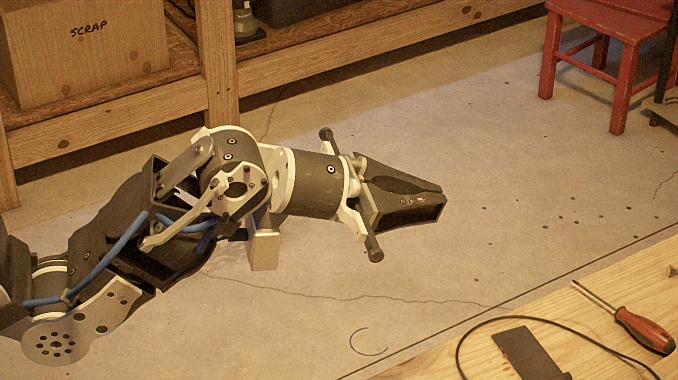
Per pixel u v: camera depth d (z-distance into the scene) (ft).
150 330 7.798
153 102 9.148
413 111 10.136
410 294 8.106
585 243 8.586
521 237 8.646
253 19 9.695
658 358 3.929
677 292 4.213
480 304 8.018
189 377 7.430
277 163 3.019
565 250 8.517
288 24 9.934
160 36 9.167
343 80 10.585
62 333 3.077
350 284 8.195
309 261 8.409
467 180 9.262
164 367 7.506
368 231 2.938
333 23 10.019
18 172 9.354
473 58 10.929
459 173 9.344
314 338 7.733
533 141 9.737
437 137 9.788
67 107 8.873
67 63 8.821
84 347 3.130
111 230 2.956
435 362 3.912
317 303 8.027
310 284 8.195
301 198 2.958
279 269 8.334
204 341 7.709
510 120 10.013
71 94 8.988
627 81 9.454
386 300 8.053
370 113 10.108
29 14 8.423
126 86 9.124
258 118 10.039
